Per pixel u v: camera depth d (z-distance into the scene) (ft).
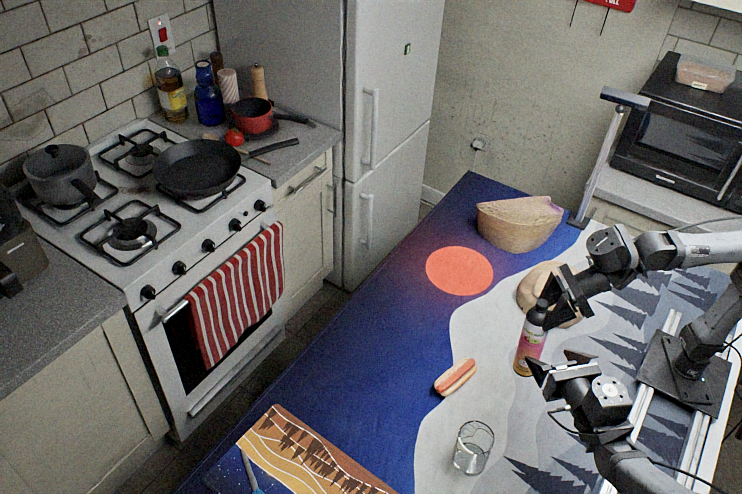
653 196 6.456
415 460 4.272
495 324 5.191
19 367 4.625
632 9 7.058
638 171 6.604
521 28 8.068
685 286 5.603
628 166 6.637
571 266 5.714
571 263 5.766
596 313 5.324
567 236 6.043
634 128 6.351
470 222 6.141
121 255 5.527
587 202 5.962
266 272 6.721
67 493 5.918
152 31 6.685
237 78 7.710
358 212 8.044
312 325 8.755
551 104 8.455
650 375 4.727
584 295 3.867
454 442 4.383
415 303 5.329
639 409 4.545
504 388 4.730
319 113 7.210
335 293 9.226
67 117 6.284
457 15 8.497
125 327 5.569
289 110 7.321
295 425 4.423
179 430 7.026
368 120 7.188
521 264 5.731
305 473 4.163
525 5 7.858
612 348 5.052
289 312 8.758
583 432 3.480
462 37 8.650
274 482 4.110
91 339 5.262
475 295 5.424
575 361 3.731
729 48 6.793
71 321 4.961
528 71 8.367
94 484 6.227
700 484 4.233
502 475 4.216
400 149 8.334
